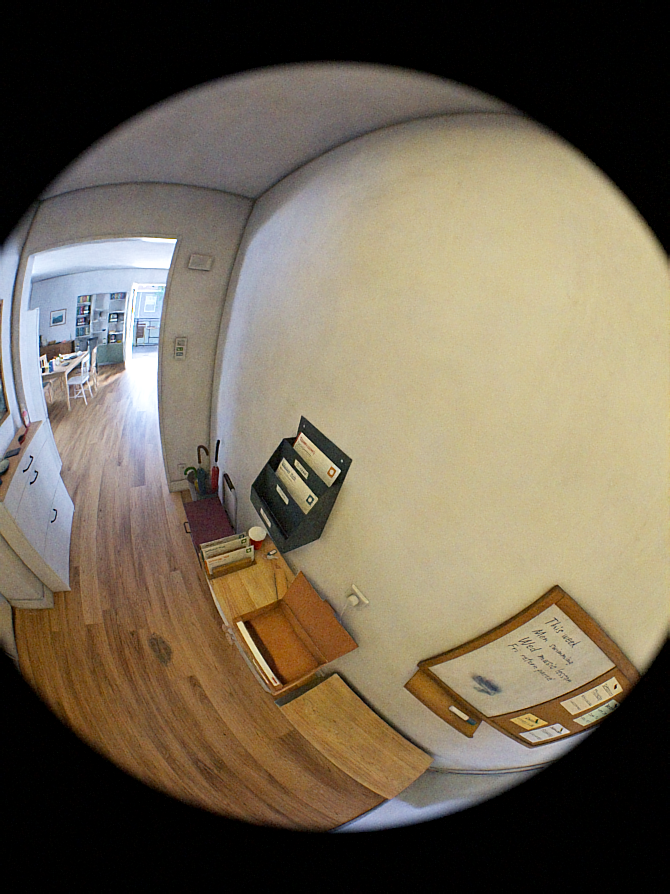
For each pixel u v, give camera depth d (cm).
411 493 47.8
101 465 180.9
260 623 68.9
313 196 56.2
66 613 54.3
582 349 18.7
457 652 36.1
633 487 13.2
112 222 48.4
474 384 34.8
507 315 27.4
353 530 63.3
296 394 77.0
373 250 44.5
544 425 26.2
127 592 101.9
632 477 13.5
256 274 96.2
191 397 168.5
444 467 41.4
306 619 63.1
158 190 53.0
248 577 85.0
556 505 25.0
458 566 39.7
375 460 54.6
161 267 370.4
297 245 67.5
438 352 39.0
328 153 43.9
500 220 20.8
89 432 209.1
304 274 66.3
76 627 52.8
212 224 96.5
